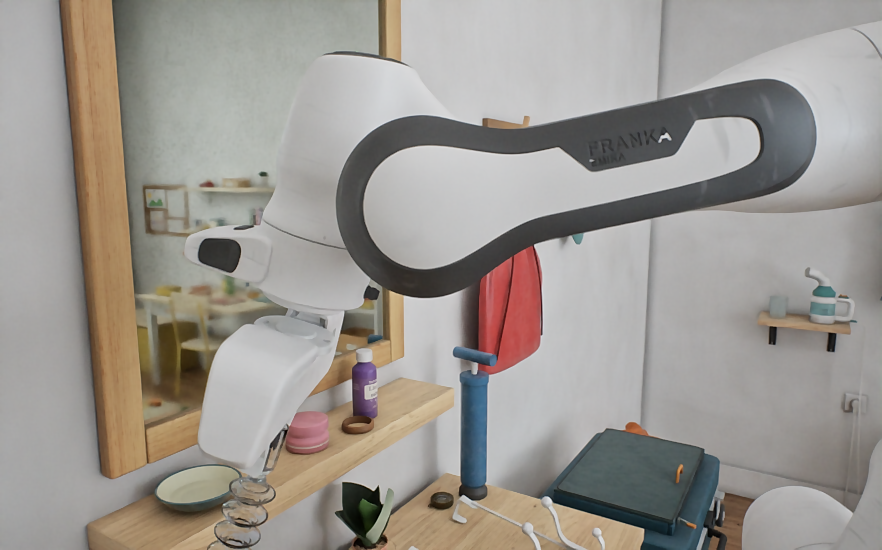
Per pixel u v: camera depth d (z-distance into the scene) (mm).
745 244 2796
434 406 1098
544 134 312
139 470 746
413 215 307
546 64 1729
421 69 1198
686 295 2958
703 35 2778
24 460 634
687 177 313
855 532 412
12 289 612
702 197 315
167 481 754
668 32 2852
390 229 311
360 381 986
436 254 313
